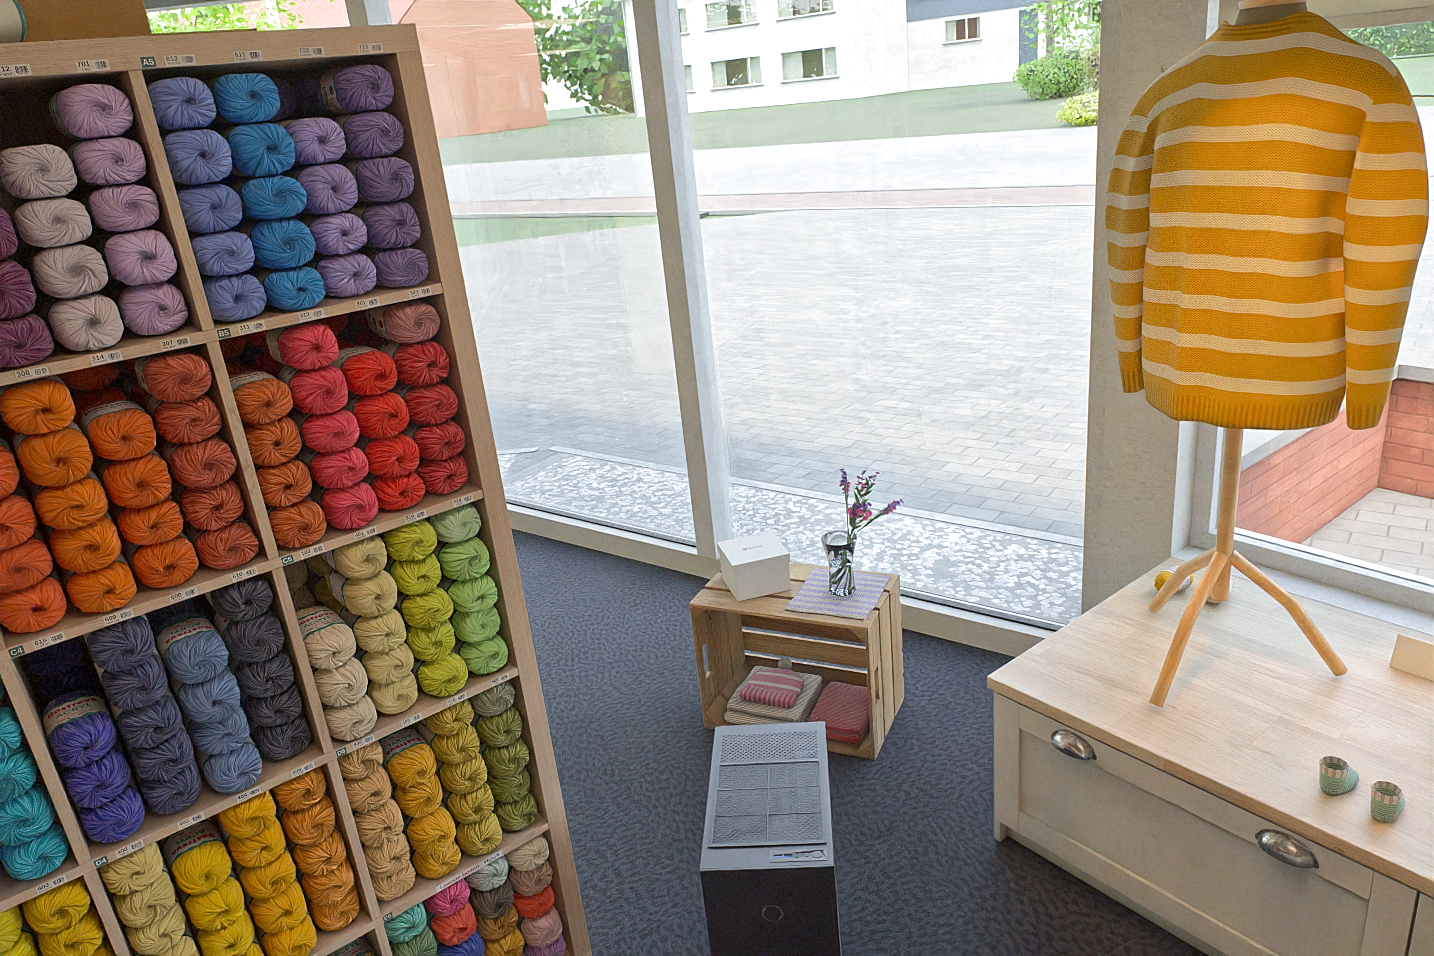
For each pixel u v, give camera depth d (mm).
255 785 1566
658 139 3146
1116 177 1951
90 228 1277
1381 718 1895
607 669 3178
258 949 1652
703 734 2808
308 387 1481
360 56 1451
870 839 2360
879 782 2546
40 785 1417
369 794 1699
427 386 1625
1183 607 2334
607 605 3579
